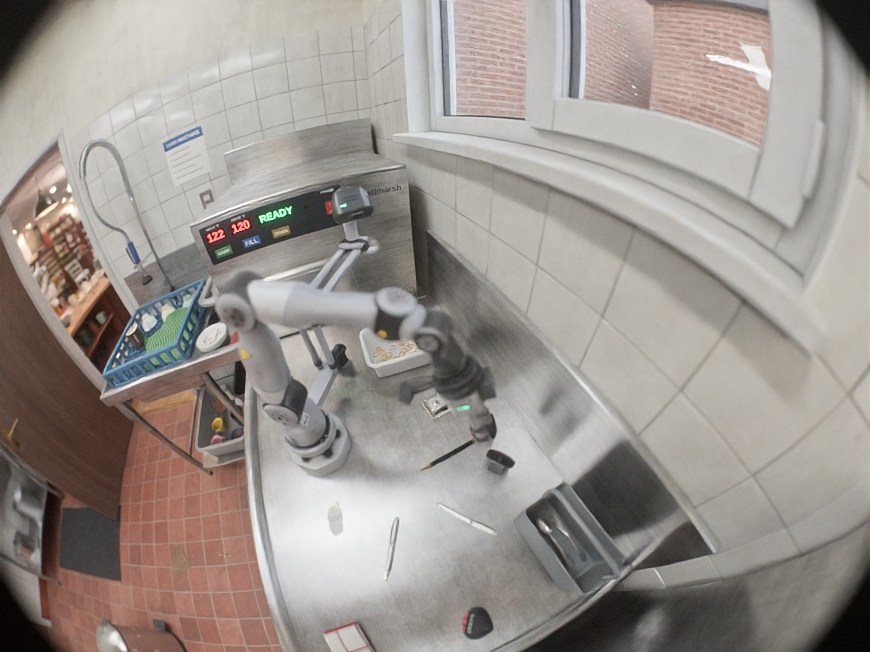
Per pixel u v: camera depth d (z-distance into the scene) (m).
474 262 0.682
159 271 1.025
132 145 0.612
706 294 0.203
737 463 0.172
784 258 0.134
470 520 0.467
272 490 0.510
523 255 0.498
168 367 0.747
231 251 0.637
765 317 0.140
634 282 0.293
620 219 0.283
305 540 0.433
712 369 0.209
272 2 0.528
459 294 0.775
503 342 0.623
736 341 0.176
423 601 0.352
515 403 0.648
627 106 0.237
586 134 0.318
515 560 0.403
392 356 0.817
